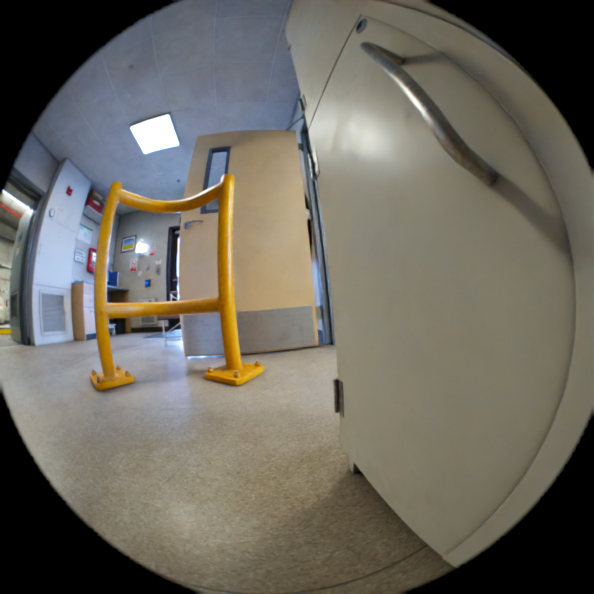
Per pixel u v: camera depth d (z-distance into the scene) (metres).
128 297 2.948
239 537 0.103
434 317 0.104
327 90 0.187
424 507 0.068
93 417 0.273
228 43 0.601
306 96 0.274
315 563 0.060
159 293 3.188
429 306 0.109
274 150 1.476
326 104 0.202
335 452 0.321
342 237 0.226
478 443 0.054
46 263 0.887
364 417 0.191
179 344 1.781
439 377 0.097
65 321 1.288
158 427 0.367
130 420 0.352
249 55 0.825
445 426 0.083
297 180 1.490
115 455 0.184
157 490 0.150
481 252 0.068
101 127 0.819
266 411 0.533
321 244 1.496
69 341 1.316
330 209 0.251
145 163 1.944
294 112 1.767
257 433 0.412
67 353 0.804
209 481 0.221
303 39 0.204
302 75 0.272
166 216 3.303
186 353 1.224
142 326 3.037
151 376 0.774
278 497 0.202
